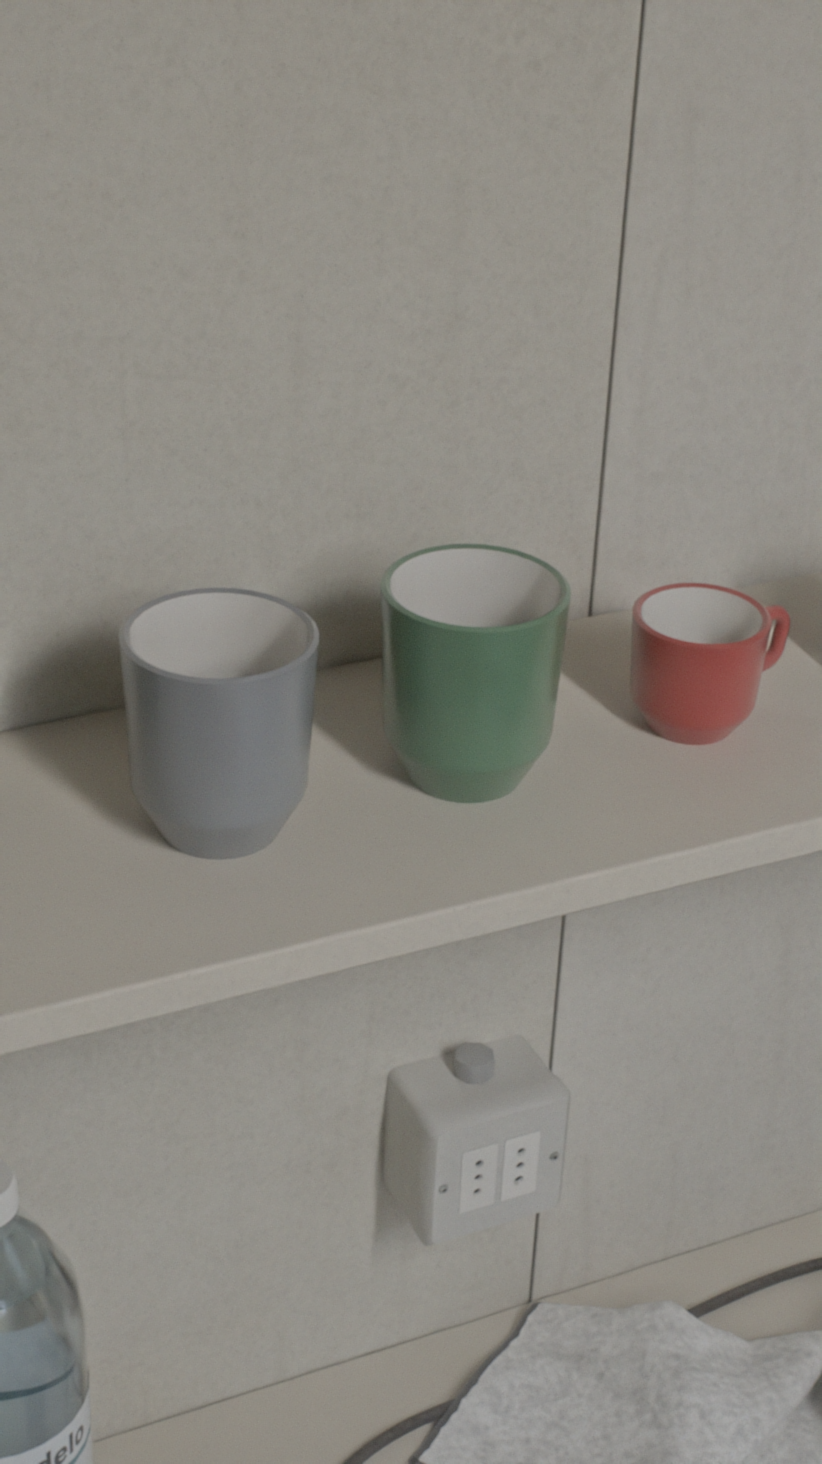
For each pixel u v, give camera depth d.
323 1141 1.254
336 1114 1.249
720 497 1.163
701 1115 1.377
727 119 1.061
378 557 1.092
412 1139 1.235
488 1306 1.375
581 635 1.143
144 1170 1.208
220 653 0.984
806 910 1.333
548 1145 1.249
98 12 0.914
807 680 1.112
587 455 1.116
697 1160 1.395
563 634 0.980
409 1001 1.233
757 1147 1.413
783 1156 1.428
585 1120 1.336
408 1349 1.350
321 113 0.974
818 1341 1.332
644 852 0.980
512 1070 1.252
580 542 1.139
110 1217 1.213
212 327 0.999
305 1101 1.234
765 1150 1.418
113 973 0.895
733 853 0.995
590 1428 1.293
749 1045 1.366
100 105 0.932
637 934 1.283
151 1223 1.228
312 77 0.965
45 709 1.052
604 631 1.147
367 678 1.098
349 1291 1.318
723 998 1.337
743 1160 1.413
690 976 1.317
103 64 0.924
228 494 1.041
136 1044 1.166
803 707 1.090
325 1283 1.306
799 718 1.081
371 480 1.070
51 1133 1.170
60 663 1.044
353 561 1.087
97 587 1.034
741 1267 1.417
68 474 1.002
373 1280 1.322
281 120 0.968
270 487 1.049
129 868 0.956
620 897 0.978
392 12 0.967
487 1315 1.378
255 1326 1.298
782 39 1.054
